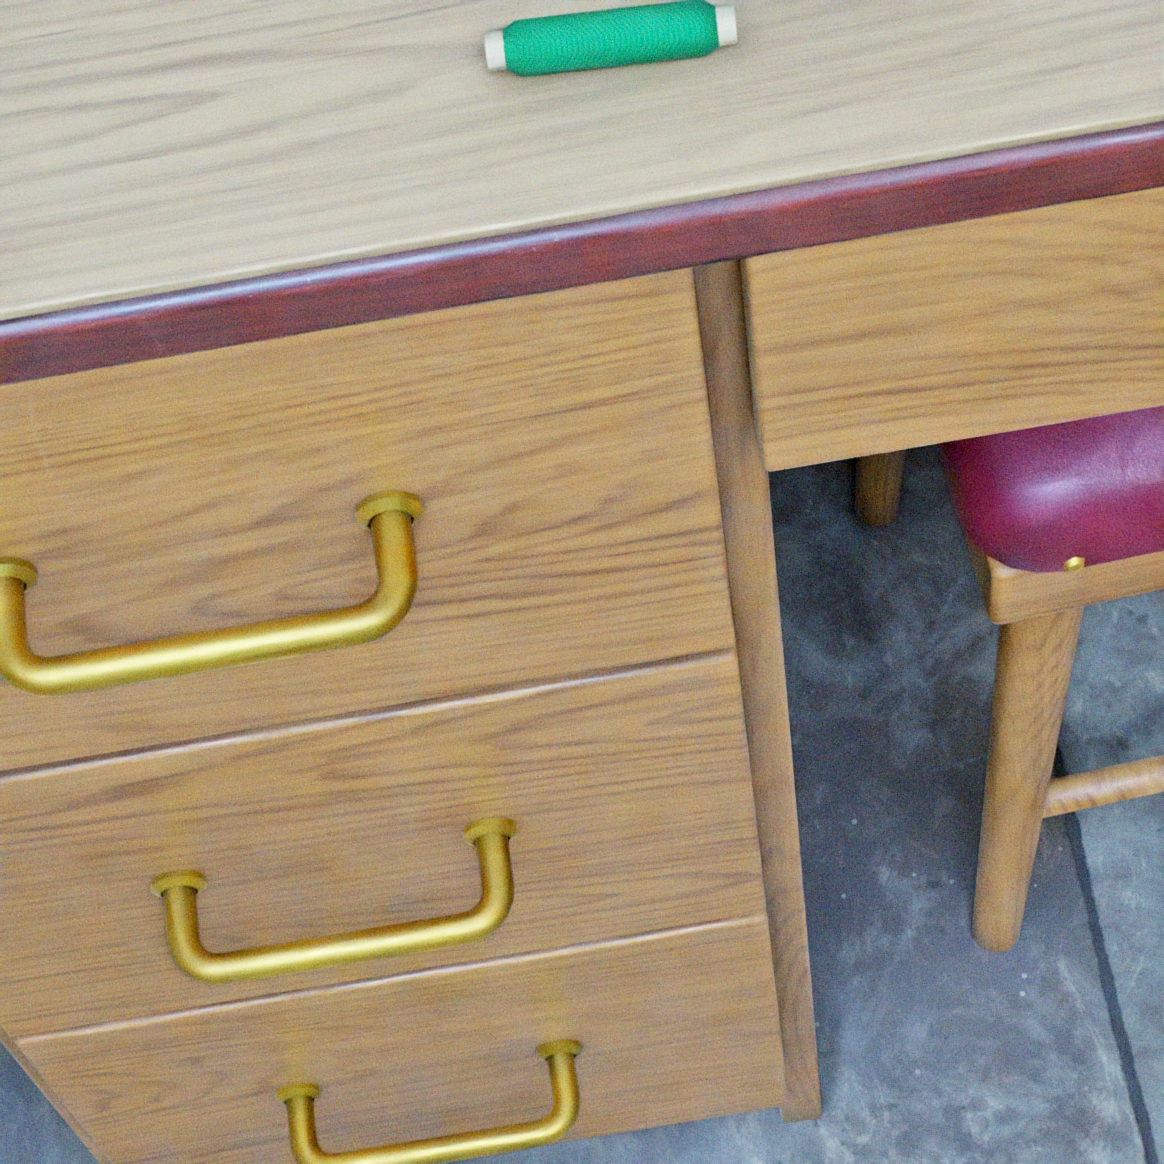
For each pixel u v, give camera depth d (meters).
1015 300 0.732
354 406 0.733
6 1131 1.367
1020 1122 1.324
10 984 1.023
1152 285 0.735
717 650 0.884
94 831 0.925
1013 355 0.754
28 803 0.901
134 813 0.918
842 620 1.445
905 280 0.717
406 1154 1.135
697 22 0.679
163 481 0.751
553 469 0.772
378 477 0.763
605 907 1.036
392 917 1.018
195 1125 1.174
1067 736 1.406
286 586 0.806
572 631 0.852
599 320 0.714
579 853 0.992
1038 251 0.714
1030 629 1.096
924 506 1.469
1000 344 0.749
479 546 0.802
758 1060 1.199
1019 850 1.264
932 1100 1.332
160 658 0.759
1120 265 0.725
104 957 1.013
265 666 0.845
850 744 1.415
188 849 0.946
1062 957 1.357
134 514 0.763
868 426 0.775
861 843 1.391
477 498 0.780
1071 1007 1.346
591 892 1.023
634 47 0.681
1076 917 1.365
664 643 0.867
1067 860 1.378
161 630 0.818
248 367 0.711
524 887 1.011
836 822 1.397
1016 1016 1.346
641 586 0.834
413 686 0.869
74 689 0.761
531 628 0.847
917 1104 1.332
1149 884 1.369
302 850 0.959
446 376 0.726
